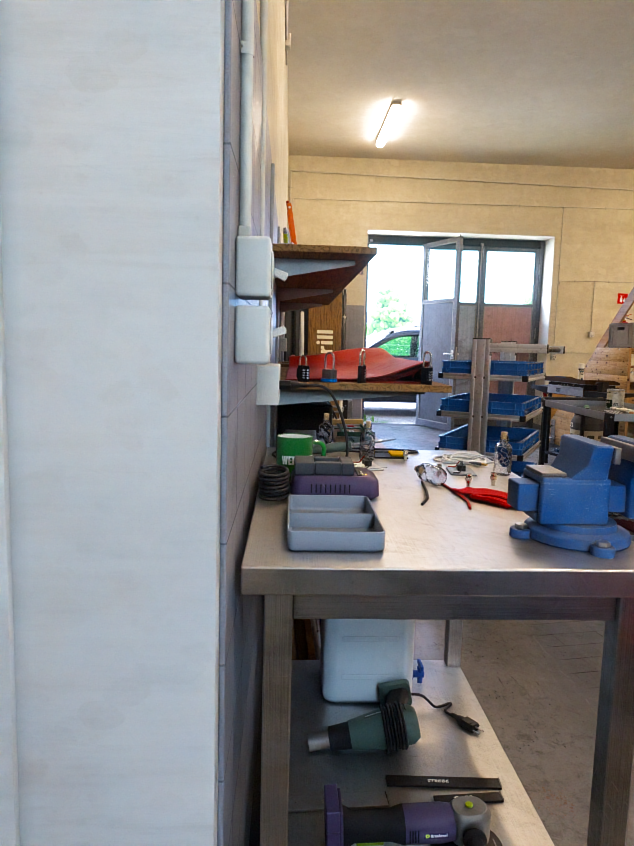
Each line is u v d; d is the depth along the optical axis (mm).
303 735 1487
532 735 1910
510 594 850
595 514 955
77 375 690
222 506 746
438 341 8985
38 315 681
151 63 657
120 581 719
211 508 714
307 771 1361
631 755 919
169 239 678
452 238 8628
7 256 672
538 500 967
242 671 1099
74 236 673
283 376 2203
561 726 1960
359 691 1617
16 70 651
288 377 2079
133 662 731
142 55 655
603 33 5163
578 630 2642
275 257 1976
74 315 683
